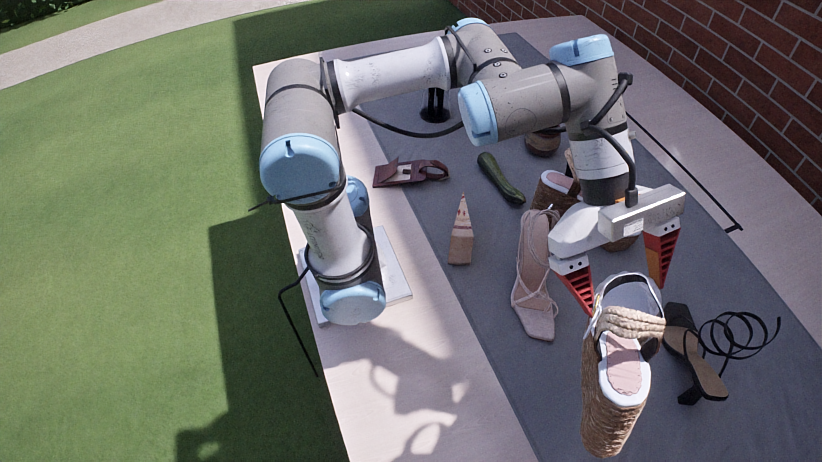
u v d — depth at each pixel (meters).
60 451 1.190
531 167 1.009
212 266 1.682
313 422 1.309
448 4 3.287
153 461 1.203
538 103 0.390
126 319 1.522
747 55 1.224
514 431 0.638
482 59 0.426
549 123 0.408
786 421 0.616
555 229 0.459
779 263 0.832
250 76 2.597
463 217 0.802
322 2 3.345
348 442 0.629
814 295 0.777
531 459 0.611
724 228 0.896
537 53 1.368
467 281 0.810
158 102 2.457
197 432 1.273
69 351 1.424
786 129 1.171
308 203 0.435
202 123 2.293
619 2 1.708
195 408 1.322
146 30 3.204
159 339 1.475
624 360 0.385
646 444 0.614
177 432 1.268
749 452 0.590
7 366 1.365
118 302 1.568
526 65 1.314
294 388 1.378
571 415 0.650
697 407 0.646
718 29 1.297
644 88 1.257
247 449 1.248
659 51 1.599
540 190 0.824
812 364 0.678
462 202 0.826
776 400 0.641
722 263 0.832
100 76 2.747
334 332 0.745
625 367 0.377
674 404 0.652
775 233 0.888
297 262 0.838
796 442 0.591
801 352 0.695
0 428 1.215
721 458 0.589
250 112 2.343
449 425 0.646
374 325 0.754
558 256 0.447
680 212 0.397
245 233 1.789
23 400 1.287
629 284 0.522
